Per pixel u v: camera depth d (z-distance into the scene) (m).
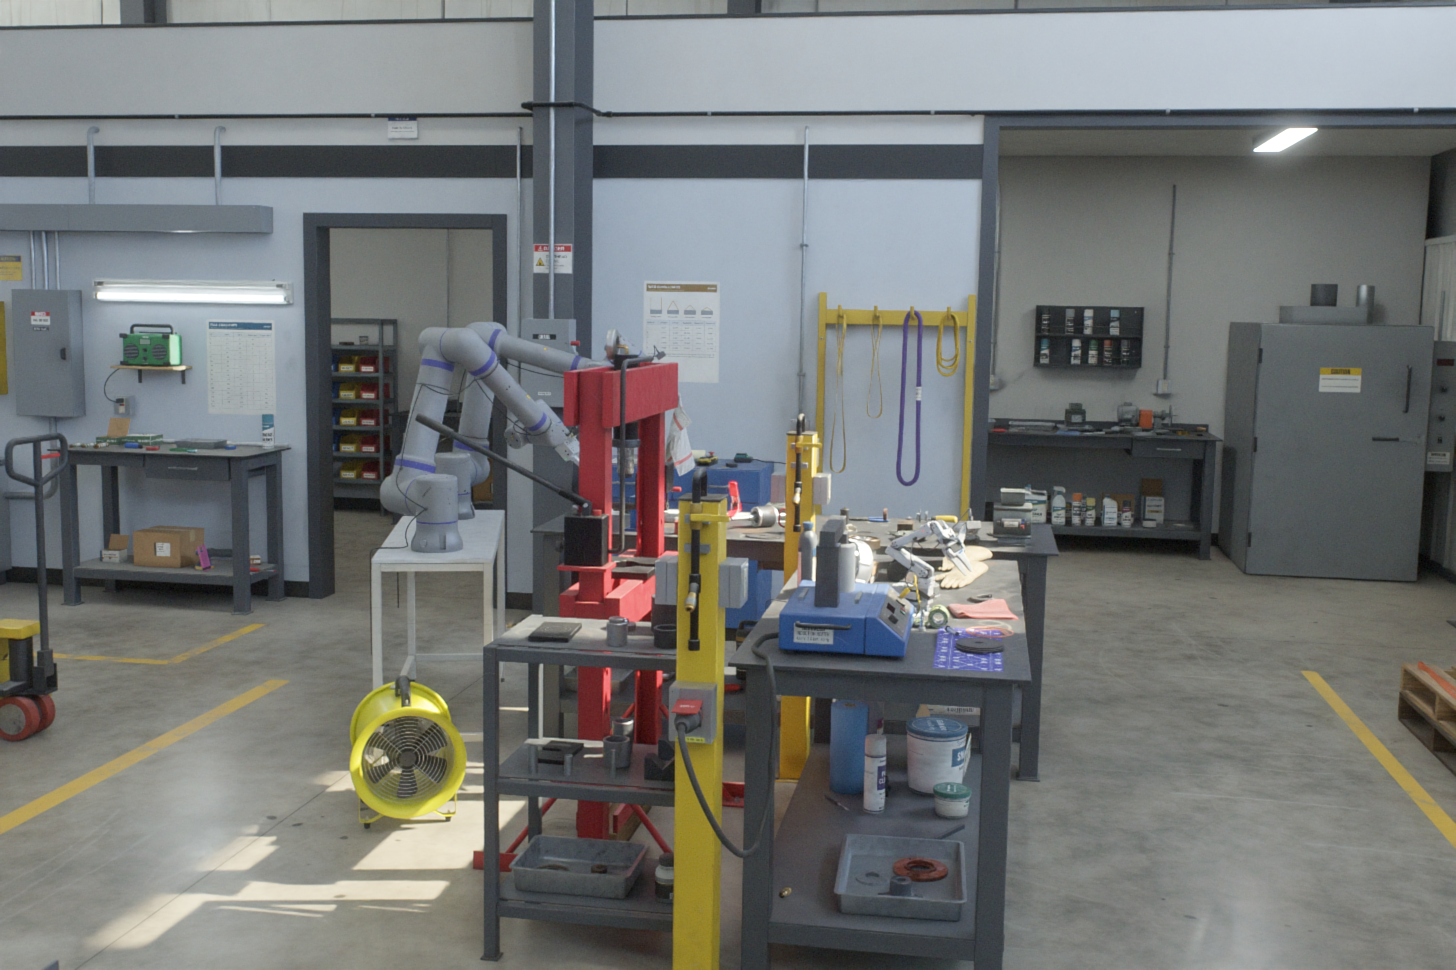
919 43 7.708
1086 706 6.563
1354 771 5.687
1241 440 10.318
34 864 4.525
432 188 8.251
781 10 13.645
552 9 7.583
